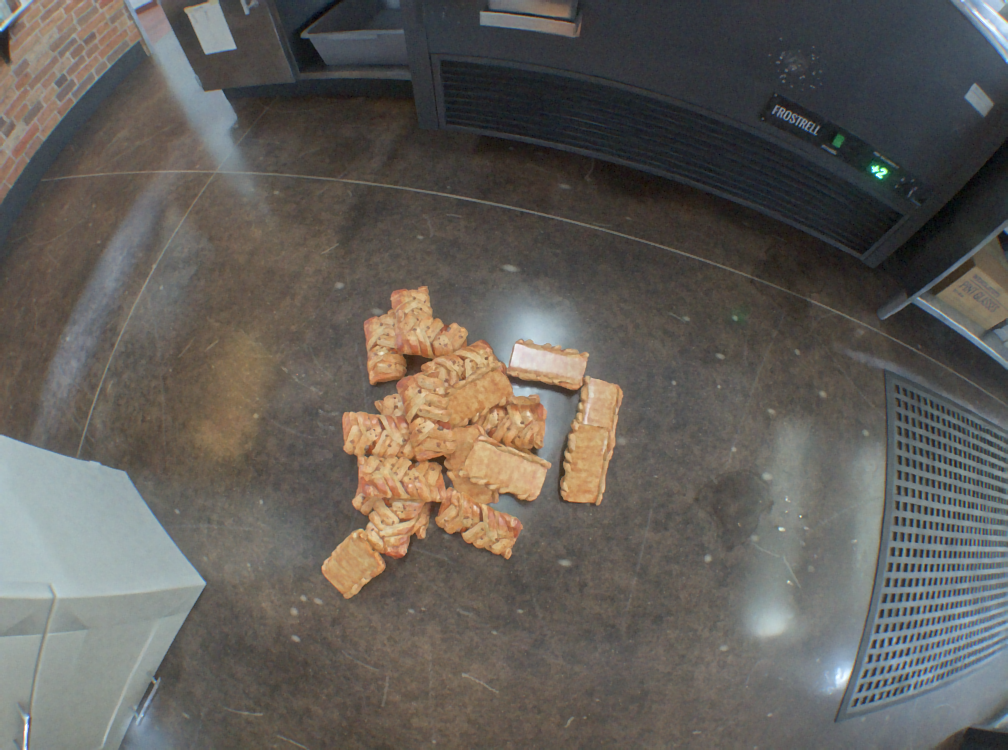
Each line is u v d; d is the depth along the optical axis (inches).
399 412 27.60
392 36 33.19
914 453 27.69
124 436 28.18
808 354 31.31
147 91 49.87
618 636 24.14
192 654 22.21
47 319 32.62
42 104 36.00
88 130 48.18
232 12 28.01
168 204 37.52
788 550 25.67
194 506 26.56
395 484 24.04
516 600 25.16
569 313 32.24
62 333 31.87
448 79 30.25
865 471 27.50
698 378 30.50
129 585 16.66
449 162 37.87
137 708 19.08
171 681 20.94
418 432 25.27
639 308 32.48
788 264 34.59
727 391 30.14
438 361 28.22
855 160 22.46
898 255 28.51
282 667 22.72
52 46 30.02
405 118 40.53
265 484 27.47
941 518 24.79
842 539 25.60
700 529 26.60
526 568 25.92
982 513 24.14
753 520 26.65
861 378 30.54
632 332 31.75
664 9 19.09
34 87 31.49
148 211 37.39
